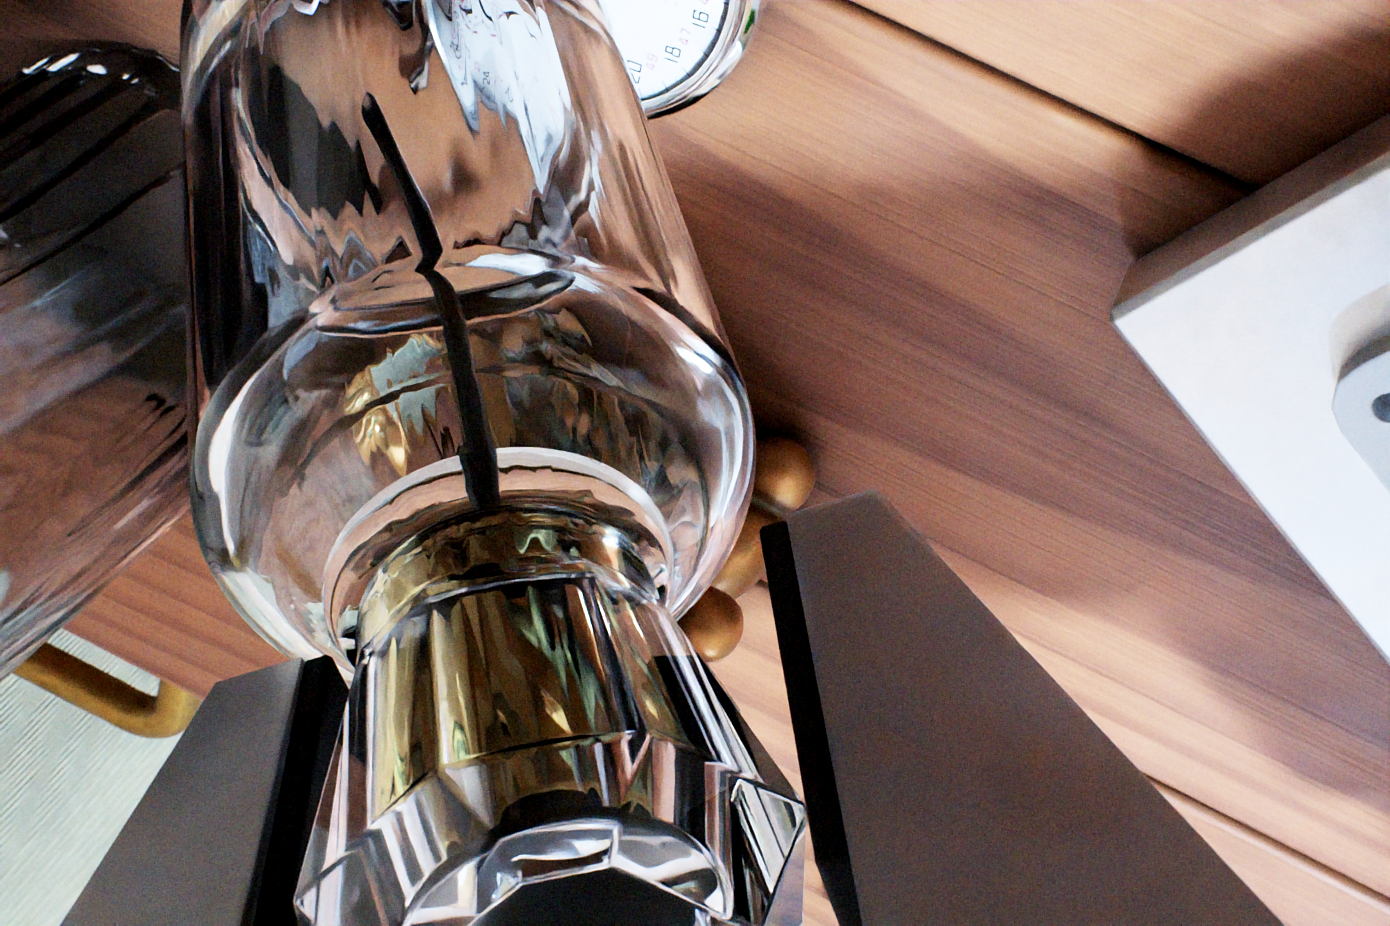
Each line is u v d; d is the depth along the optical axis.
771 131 0.308
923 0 0.287
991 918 0.088
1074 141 0.290
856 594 0.114
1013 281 0.308
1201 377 0.284
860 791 0.099
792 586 0.117
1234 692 0.338
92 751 0.948
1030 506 0.331
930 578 0.113
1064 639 0.345
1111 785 0.093
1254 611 0.327
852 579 0.115
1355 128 0.274
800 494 0.336
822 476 0.345
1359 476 0.284
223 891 0.108
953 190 0.302
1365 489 0.285
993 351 0.316
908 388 0.327
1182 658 0.338
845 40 0.295
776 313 0.328
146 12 0.342
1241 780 0.349
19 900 0.887
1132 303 0.282
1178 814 0.090
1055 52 0.284
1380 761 0.335
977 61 0.292
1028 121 0.291
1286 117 0.277
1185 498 0.319
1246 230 0.271
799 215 0.315
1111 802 0.092
